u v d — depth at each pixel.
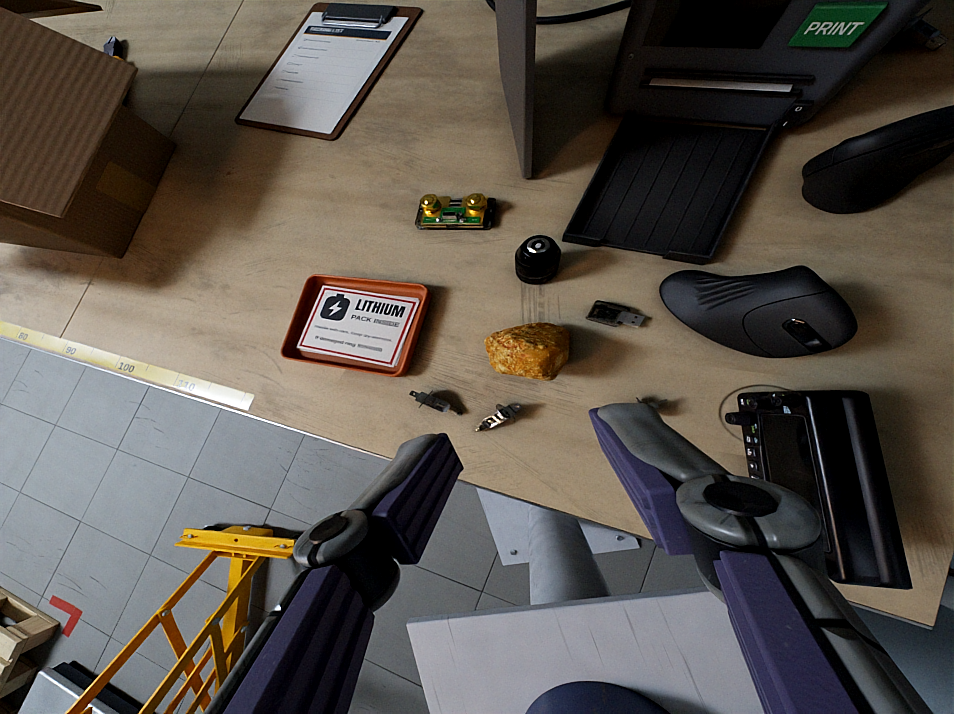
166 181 0.404
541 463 0.258
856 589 0.207
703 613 0.298
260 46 0.413
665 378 0.251
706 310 0.233
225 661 1.014
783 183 0.259
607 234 0.276
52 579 1.393
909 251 0.233
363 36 0.374
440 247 0.310
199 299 0.360
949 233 0.230
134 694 1.226
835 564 0.168
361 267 0.324
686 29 0.216
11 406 1.628
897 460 0.214
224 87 0.413
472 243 0.304
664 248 0.264
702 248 0.258
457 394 0.282
